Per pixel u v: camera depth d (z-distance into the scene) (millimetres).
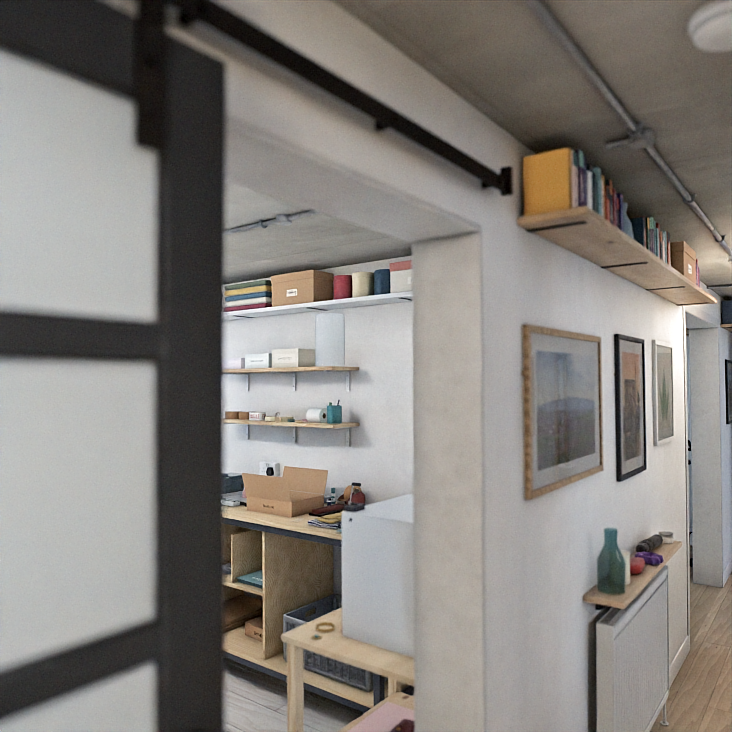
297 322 3890
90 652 670
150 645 730
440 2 1131
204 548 796
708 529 4834
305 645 2051
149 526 748
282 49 953
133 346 722
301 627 2183
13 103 632
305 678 2989
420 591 1650
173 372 765
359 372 3583
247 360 3857
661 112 1594
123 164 731
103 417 705
